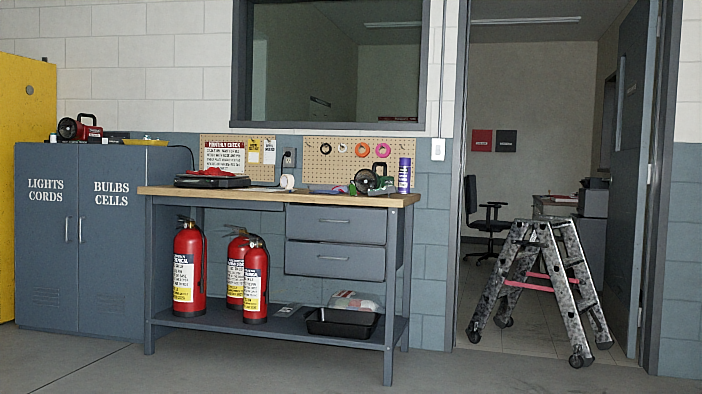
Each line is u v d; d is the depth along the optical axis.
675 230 2.918
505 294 3.459
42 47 3.809
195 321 2.990
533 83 7.586
